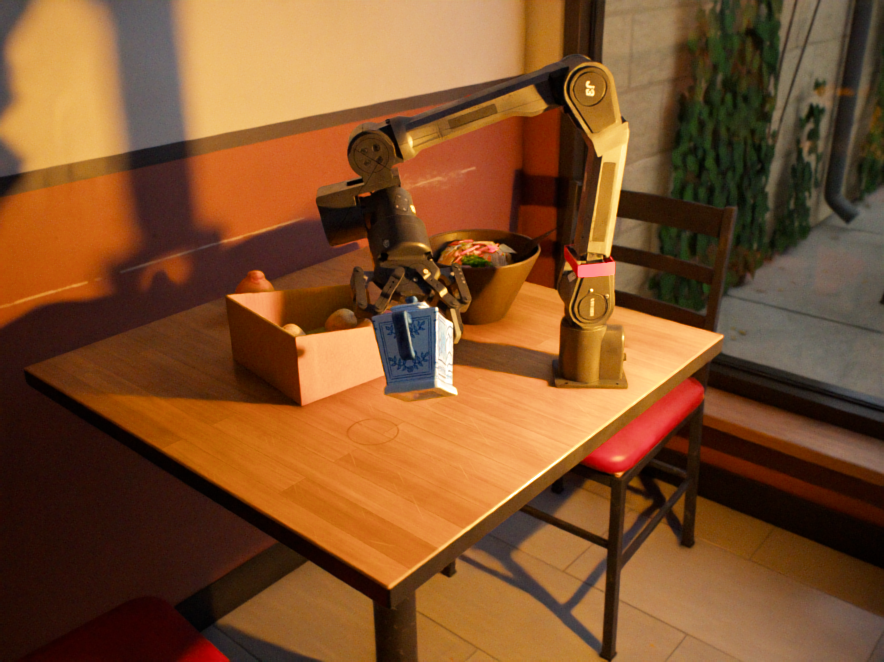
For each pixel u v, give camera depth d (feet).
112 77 4.499
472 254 4.668
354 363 3.963
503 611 6.106
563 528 5.590
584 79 3.389
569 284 3.872
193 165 4.999
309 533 3.012
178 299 5.152
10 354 4.458
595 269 3.713
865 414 6.294
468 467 3.374
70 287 4.615
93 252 4.664
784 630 5.896
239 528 6.009
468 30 6.512
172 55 4.725
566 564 6.555
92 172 4.546
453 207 6.909
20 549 4.779
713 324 5.905
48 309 4.552
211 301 5.005
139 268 4.901
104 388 4.032
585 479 7.583
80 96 4.396
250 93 5.172
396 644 4.970
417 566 2.849
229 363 4.253
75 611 5.155
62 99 4.331
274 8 5.149
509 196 7.453
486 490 3.231
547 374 4.089
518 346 4.377
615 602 5.508
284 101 5.378
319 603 6.209
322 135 5.682
